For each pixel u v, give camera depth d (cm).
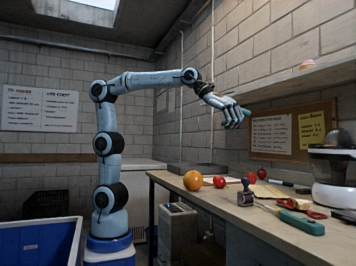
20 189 284.8
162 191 246.7
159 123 325.6
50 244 115.9
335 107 94.1
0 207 276.0
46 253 115.1
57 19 274.5
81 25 290.5
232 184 107.2
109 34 314.7
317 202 72.6
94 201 98.0
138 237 234.6
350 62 70.9
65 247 118.2
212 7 191.8
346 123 91.3
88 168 316.8
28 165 289.1
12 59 287.1
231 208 67.5
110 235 94.1
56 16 269.7
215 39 189.5
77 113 312.9
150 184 149.2
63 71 309.4
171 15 265.1
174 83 92.5
